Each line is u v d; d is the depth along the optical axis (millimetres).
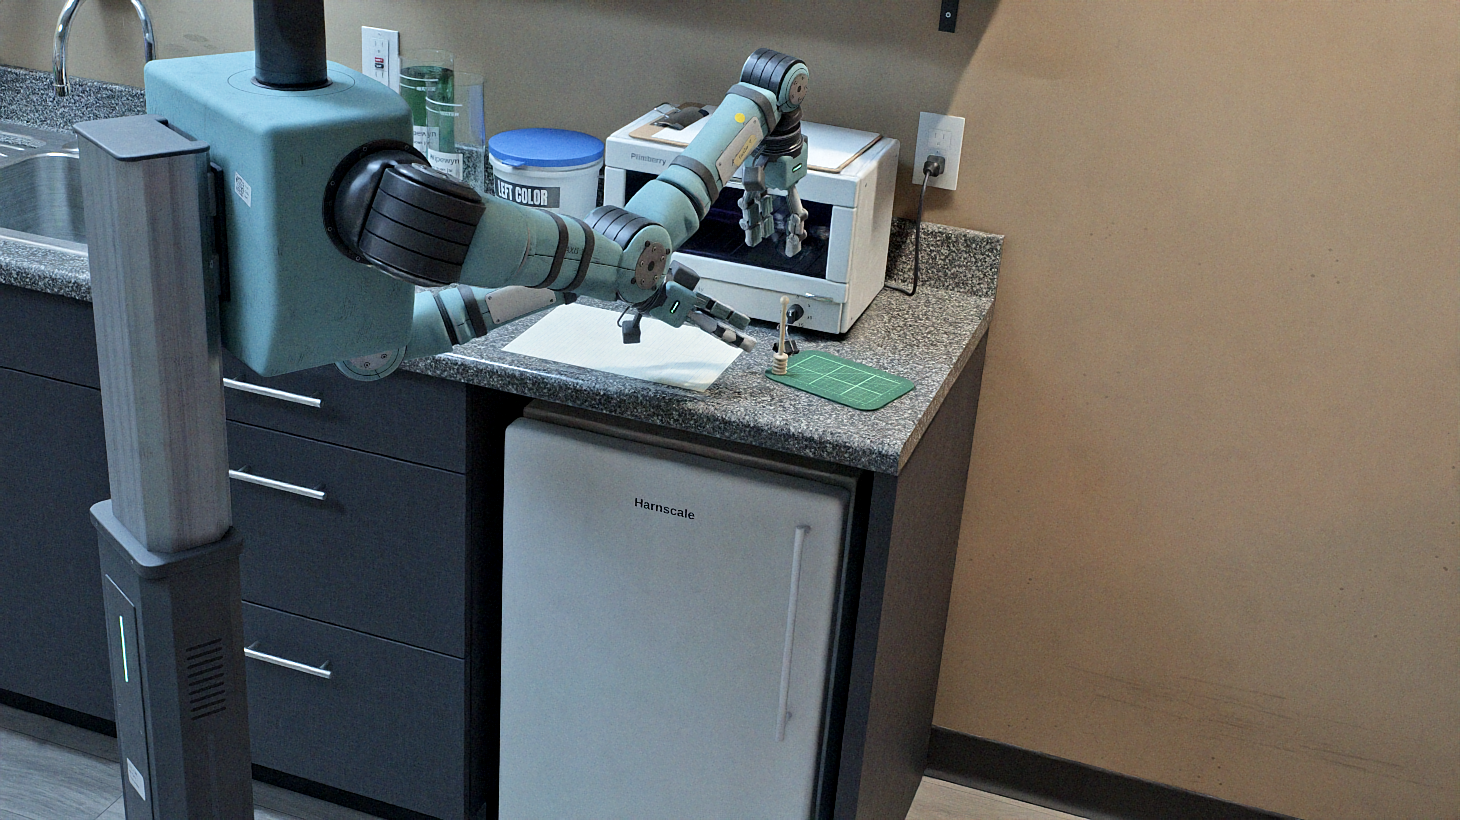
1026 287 2625
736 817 2489
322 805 2827
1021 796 2969
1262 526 2641
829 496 2243
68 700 2847
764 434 2167
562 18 2719
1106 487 2705
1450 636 2606
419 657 2547
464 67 2811
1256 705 2760
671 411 2201
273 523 2545
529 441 2361
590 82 2744
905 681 2577
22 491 2699
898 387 2283
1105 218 2543
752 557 2309
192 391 1694
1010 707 2919
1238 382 2568
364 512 2477
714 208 2420
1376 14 2310
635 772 2521
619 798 2551
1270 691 2742
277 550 2563
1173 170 2482
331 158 1609
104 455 2609
